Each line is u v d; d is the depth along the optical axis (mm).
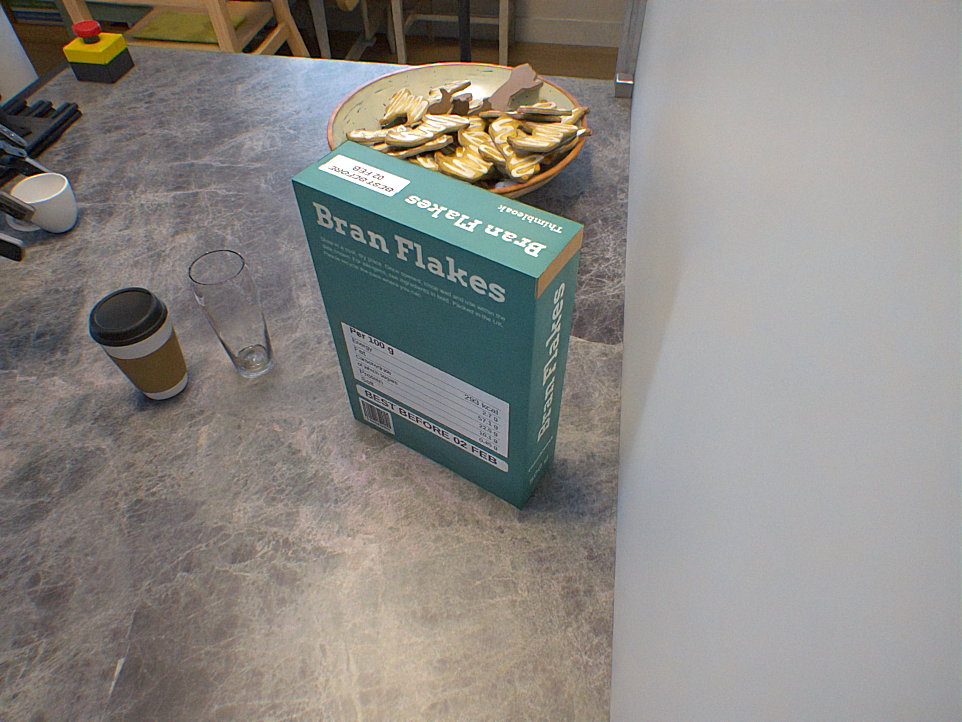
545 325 423
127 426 637
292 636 506
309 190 438
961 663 99
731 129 301
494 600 524
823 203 177
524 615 516
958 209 114
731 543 224
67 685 483
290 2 2869
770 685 174
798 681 157
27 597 526
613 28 2742
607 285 770
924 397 117
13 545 556
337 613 518
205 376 679
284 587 532
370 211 419
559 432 632
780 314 201
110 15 2058
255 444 623
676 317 389
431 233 402
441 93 876
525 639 504
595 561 546
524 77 946
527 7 2744
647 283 553
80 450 619
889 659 119
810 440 167
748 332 234
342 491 590
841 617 139
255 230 839
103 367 687
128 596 527
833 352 159
